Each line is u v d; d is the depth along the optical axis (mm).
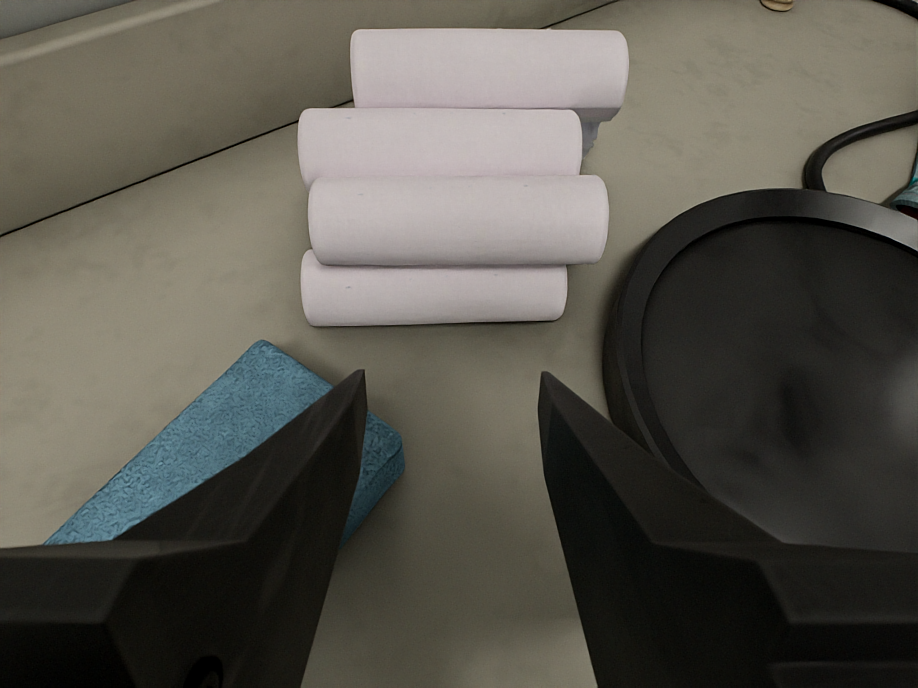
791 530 188
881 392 216
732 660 56
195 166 283
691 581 64
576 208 194
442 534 199
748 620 53
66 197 259
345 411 106
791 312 233
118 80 237
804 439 205
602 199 195
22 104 223
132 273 249
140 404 218
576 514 101
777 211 260
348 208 192
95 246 256
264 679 80
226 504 78
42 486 201
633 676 81
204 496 80
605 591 89
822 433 206
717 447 202
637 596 78
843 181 297
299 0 256
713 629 60
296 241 262
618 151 301
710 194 288
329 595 187
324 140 202
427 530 199
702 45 353
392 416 220
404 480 208
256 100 279
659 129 311
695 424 206
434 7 298
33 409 216
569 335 242
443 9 302
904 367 222
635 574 78
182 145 273
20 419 213
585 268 260
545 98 215
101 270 249
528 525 201
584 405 109
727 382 215
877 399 214
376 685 175
